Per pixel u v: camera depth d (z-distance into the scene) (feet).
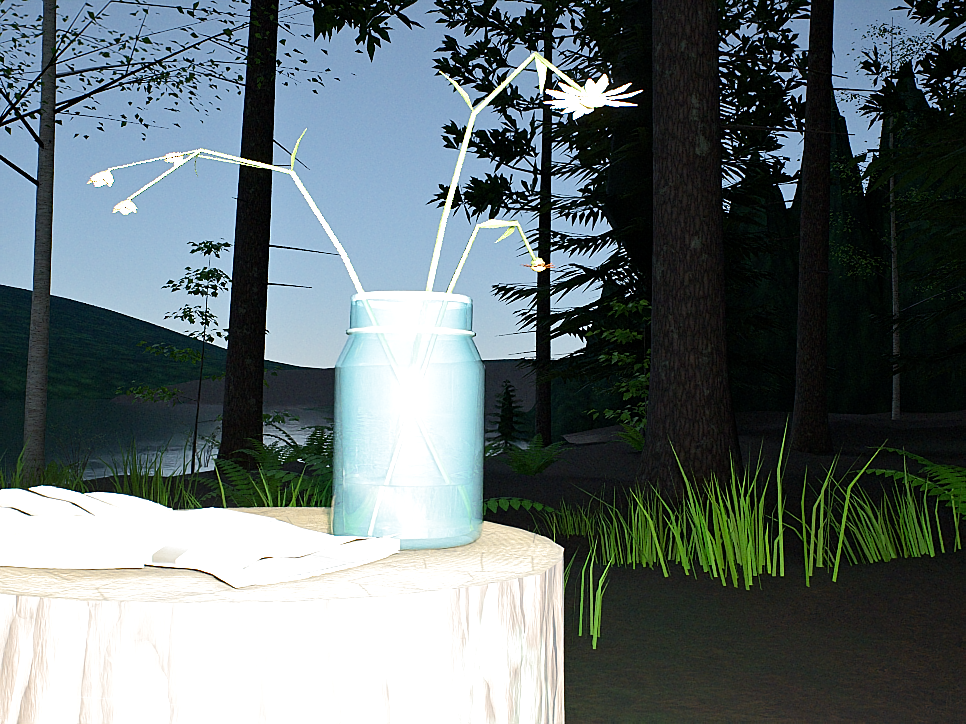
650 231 62.242
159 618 1.192
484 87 85.480
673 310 22.243
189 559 1.378
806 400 43.103
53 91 39.524
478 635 1.322
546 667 1.467
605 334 41.718
